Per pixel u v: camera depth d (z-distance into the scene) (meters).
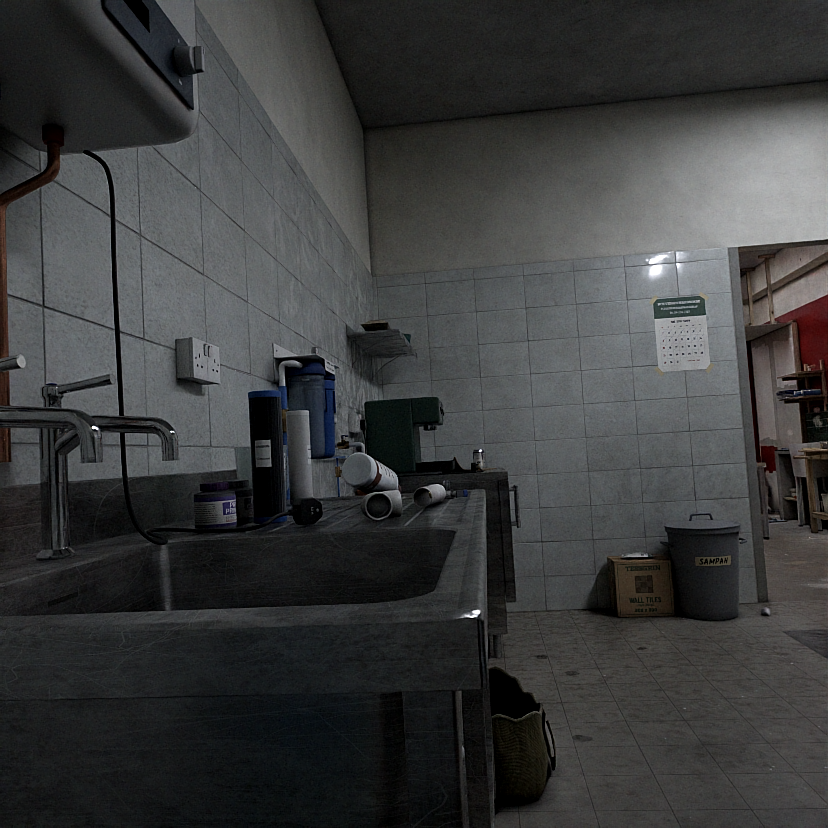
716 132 4.184
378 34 3.429
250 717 0.514
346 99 3.852
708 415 4.093
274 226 2.243
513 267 4.257
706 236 4.158
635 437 4.130
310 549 1.032
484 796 1.131
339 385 3.112
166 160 1.471
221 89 1.830
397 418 3.396
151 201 1.385
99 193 1.192
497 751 1.887
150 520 1.261
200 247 1.622
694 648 3.209
